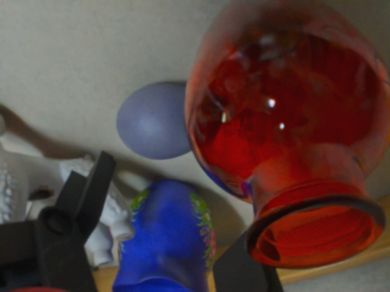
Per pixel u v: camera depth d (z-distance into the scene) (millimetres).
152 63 241
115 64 243
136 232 276
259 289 112
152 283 323
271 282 112
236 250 140
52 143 313
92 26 219
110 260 270
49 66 246
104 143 308
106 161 112
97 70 247
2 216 197
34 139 311
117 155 319
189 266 264
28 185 239
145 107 216
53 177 258
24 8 207
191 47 229
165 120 214
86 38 226
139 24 217
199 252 274
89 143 309
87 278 69
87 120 287
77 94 266
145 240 268
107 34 224
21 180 228
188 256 266
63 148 318
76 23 217
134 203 310
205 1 202
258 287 113
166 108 215
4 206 202
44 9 208
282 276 354
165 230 271
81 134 301
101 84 257
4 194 208
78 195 100
